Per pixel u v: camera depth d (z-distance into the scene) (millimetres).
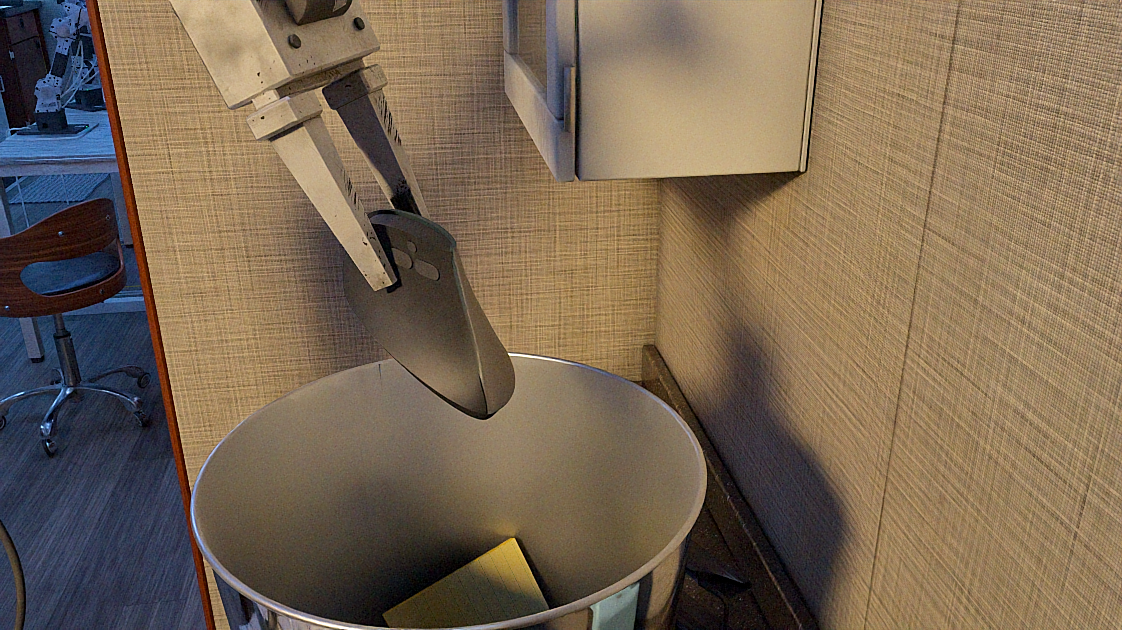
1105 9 395
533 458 653
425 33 1018
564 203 1117
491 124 1067
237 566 536
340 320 1129
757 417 847
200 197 1047
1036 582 466
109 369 3175
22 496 2708
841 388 670
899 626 609
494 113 1063
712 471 936
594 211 1127
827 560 715
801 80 674
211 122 1019
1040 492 458
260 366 1135
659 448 576
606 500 630
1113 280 401
